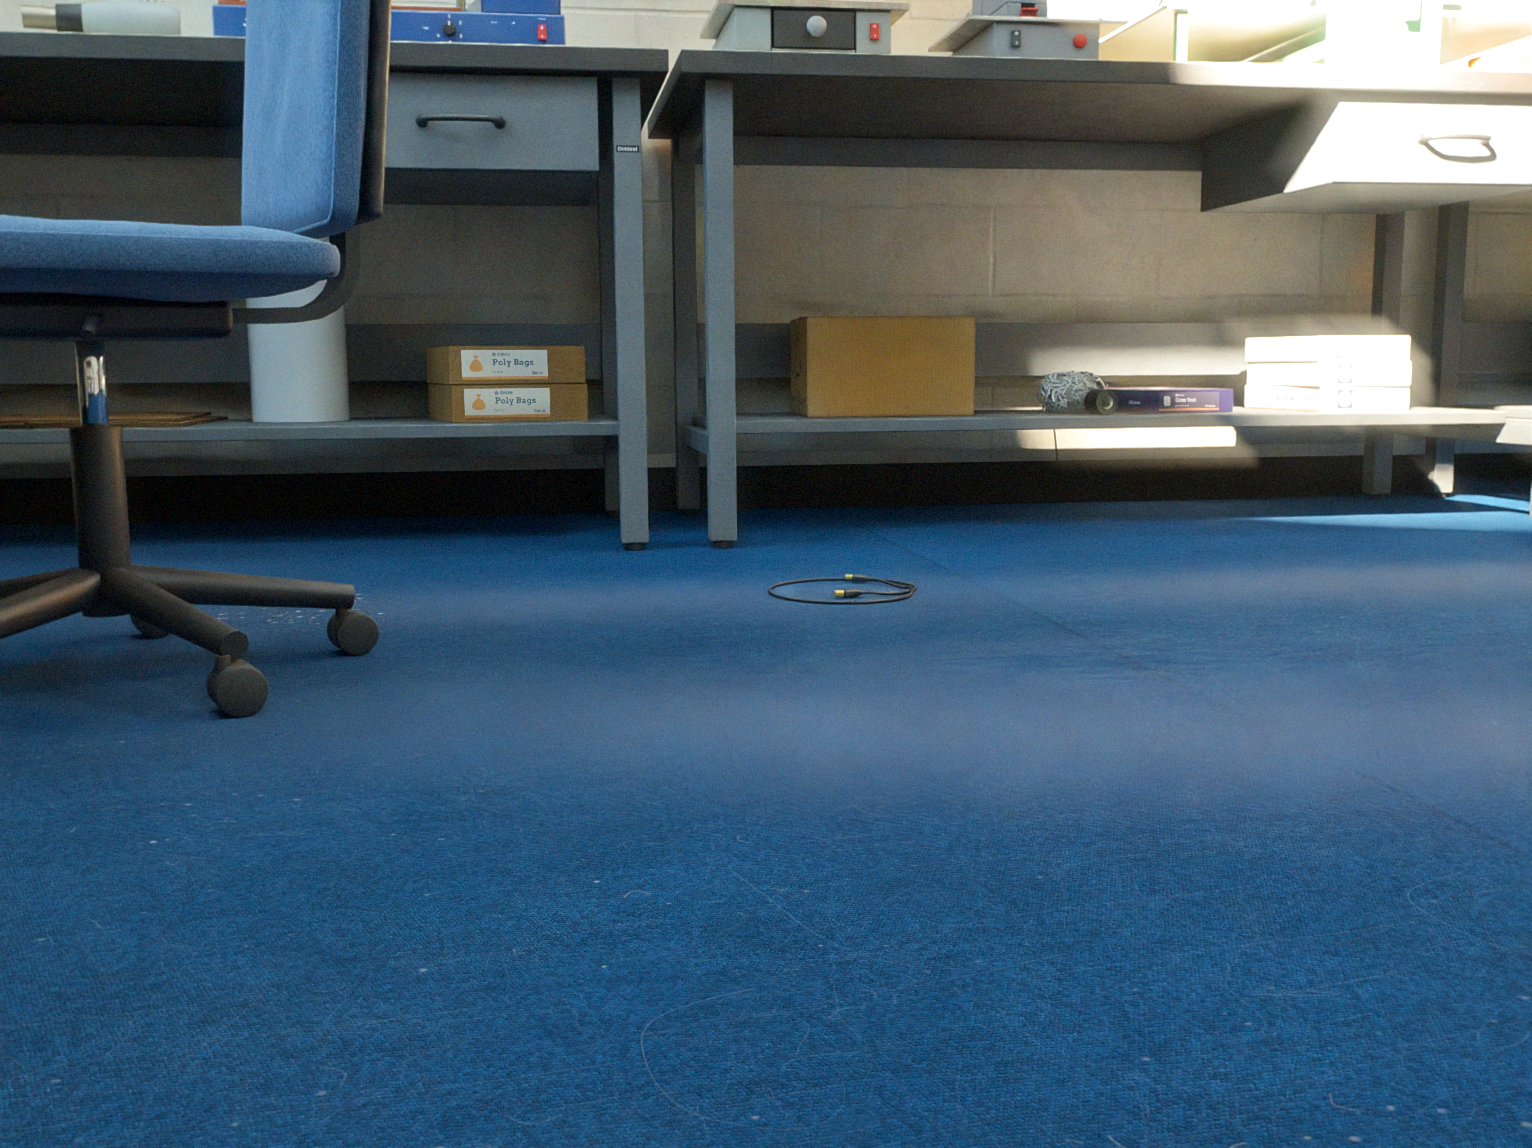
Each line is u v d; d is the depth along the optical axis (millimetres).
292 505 3273
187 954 850
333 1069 710
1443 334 3528
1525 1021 753
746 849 1028
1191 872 976
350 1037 744
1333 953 841
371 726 1386
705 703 1471
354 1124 658
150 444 3214
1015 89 2700
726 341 2647
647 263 3325
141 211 3145
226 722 1406
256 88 1720
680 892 945
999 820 1089
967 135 3242
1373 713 1412
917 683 1557
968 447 3501
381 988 802
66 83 2584
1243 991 791
